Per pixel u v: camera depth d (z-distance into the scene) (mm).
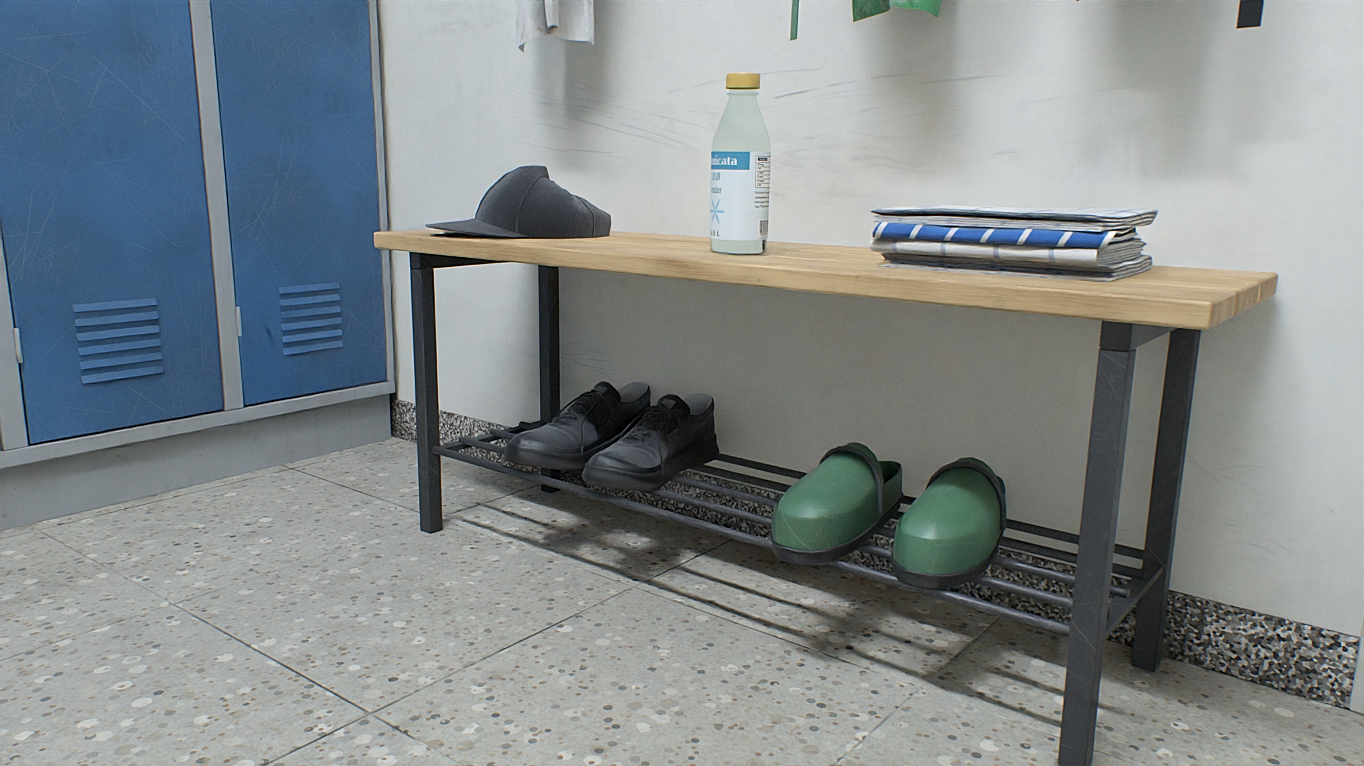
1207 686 1109
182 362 1667
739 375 1498
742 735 994
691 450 1401
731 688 1083
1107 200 1141
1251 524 1102
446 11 1771
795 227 1398
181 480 1714
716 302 1503
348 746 968
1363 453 1030
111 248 1557
